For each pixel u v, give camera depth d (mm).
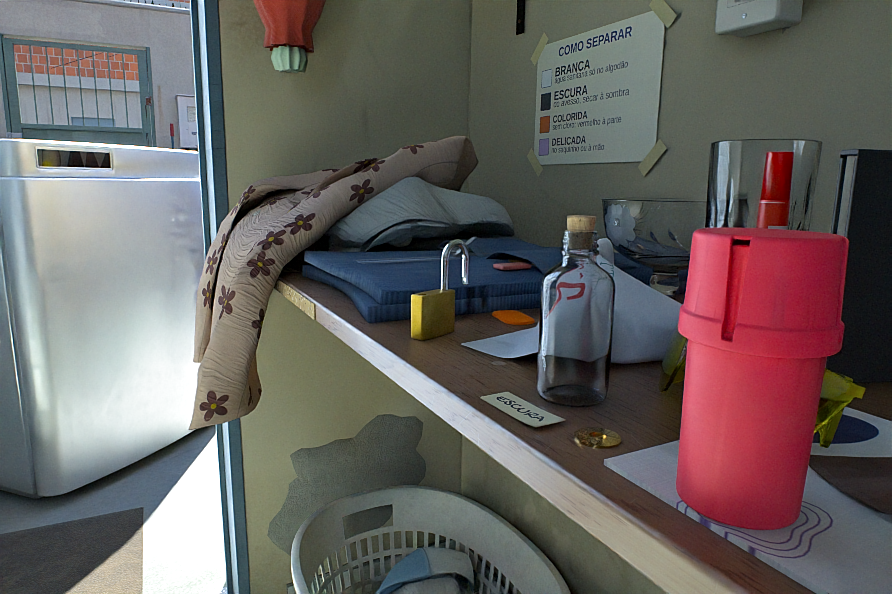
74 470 1611
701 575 186
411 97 1138
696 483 209
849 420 297
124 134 5098
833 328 185
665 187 768
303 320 1121
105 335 1655
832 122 575
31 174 1467
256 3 933
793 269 179
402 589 1073
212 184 1020
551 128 961
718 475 202
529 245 755
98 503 1624
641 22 776
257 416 1113
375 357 442
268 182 862
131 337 1734
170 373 1889
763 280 182
